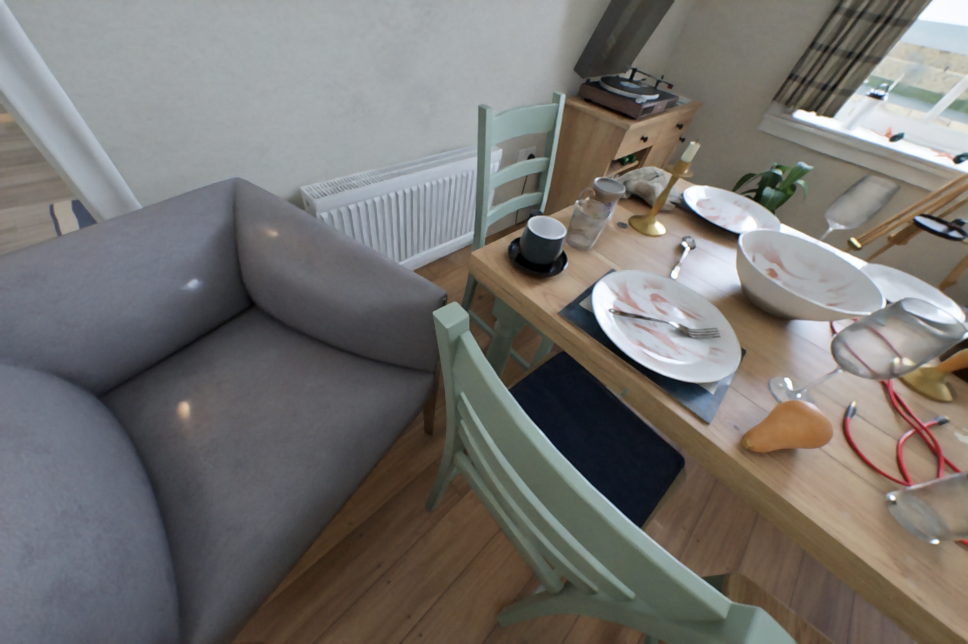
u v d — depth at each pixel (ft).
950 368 1.950
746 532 3.683
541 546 1.656
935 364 2.196
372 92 3.628
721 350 1.941
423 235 4.979
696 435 1.660
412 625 2.848
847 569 1.404
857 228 6.603
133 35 2.312
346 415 2.409
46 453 1.514
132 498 1.673
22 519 1.276
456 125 4.668
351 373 2.629
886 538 1.411
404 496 3.493
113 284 2.154
